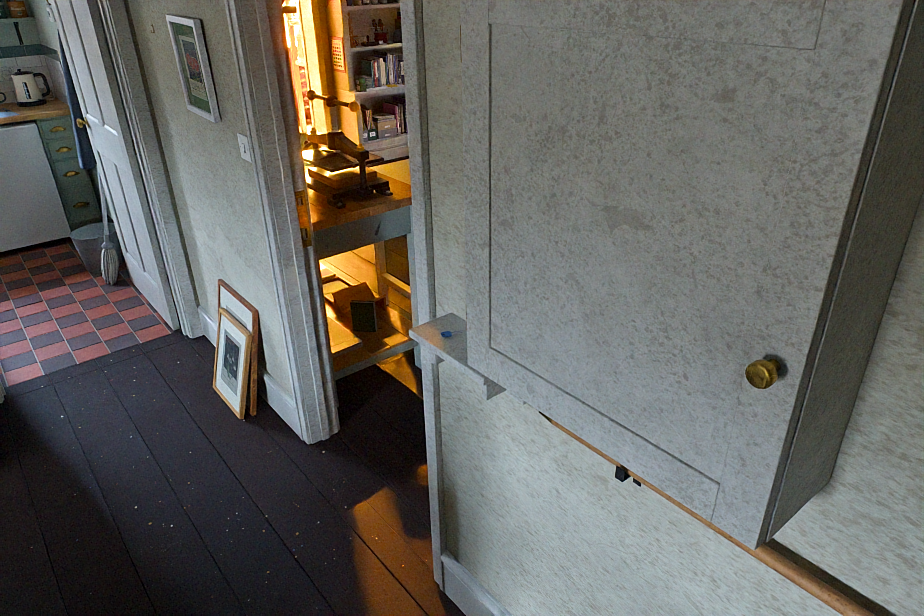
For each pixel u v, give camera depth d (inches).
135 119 115.52
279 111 82.22
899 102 22.70
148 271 142.09
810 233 24.61
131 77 112.18
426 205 57.19
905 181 26.07
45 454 104.76
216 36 83.76
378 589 81.03
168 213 124.17
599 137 31.28
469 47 36.07
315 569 83.89
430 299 61.56
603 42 29.43
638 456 35.74
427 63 51.77
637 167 30.11
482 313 43.11
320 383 101.80
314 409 103.49
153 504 94.56
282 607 79.02
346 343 115.97
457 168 52.99
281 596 80.40
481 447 63.94
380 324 124.21
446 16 48.29
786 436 28.26
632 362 34.21
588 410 37.81
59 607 79.61
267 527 90.30
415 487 96.59
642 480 44.70
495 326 42.83
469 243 41.80
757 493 30.28
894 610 35.14
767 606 41.96
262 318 105.56
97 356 130.91
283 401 108.27
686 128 27.54
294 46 259.95
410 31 50.72
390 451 103.80
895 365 31.15
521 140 35.50
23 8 176.06
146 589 81.66
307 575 83.64
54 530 90.54
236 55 78.67
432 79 51.91
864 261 26.35
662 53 27.32
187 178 113.96
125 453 104.60
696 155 27.57
